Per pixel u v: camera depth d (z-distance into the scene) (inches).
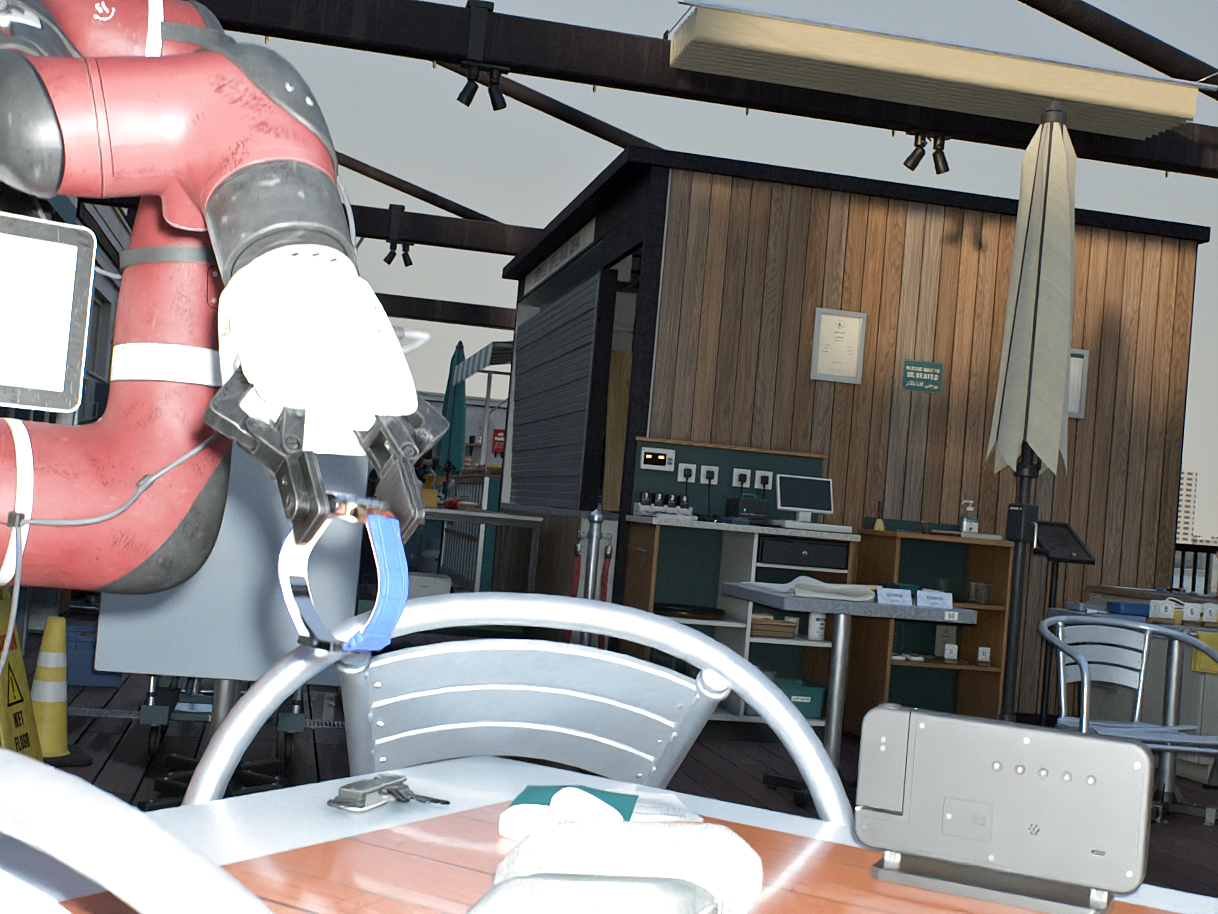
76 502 45.48
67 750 186.98
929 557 277.84
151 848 19.46
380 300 581.93
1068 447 288.09
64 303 49.70
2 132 33.80
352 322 33.09
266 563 161.85
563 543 320.49
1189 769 254.62
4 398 48.62
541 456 371.29
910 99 244.82
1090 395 289.28
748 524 253.27
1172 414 293.09
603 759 53.11
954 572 278.89
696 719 49.66
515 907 26.04
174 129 34.77
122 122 34.32
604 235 307.63
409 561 690.40
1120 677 191.76
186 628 160.59
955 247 283.56
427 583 344.91
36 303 49.16
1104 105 239.33
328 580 162.95
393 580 30.33
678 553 269.77
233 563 161.28
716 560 271.30
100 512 45.95
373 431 32.61
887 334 280.29
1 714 164.60
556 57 236.91
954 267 283.45
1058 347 208.68
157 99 34.62
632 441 269.26
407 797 42.32
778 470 274.13
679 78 241.28
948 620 195.14
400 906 32.18
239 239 33.33
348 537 163.22
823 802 46.92
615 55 239.01
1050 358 208.69
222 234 33.83
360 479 163.33
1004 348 213.87
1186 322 294.06
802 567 254.95
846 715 273.56
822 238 277.75
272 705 45.21
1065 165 211.38
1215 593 261.11
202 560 49.23
